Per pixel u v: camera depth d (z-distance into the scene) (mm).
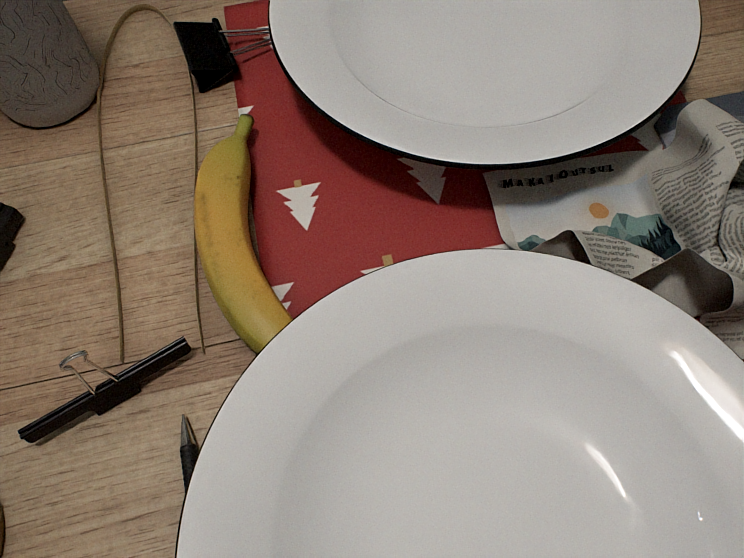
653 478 320
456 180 430
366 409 338
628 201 417
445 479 332
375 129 386
